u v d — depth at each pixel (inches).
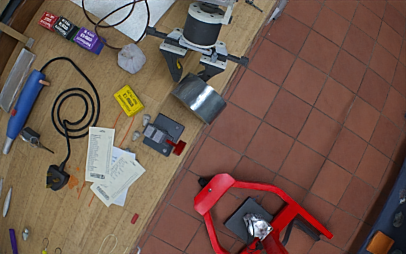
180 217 52.08
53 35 21.48
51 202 20.93
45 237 20.80
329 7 53.71
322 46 53.35
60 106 21.12
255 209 50.71
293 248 51.82
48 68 21.36
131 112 20.42
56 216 20.88
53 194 20.96
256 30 21.46
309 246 51.83
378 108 52.89
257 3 21.56
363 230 51.90
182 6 21.54
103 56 21.38
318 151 52.55
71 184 20.97
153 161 21.08
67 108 21.23
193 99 17.50
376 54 53.35
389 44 53.46
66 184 20.99
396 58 53.40
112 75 21.32
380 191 52.26
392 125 52.76
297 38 53.40
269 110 52.84
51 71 21.35
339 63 53.22
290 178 52.36
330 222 52.01
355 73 53.15
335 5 53.74
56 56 21.40
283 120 52.77
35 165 21.04
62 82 21.31
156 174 21.04
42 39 21.47
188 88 17.69
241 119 52.77
